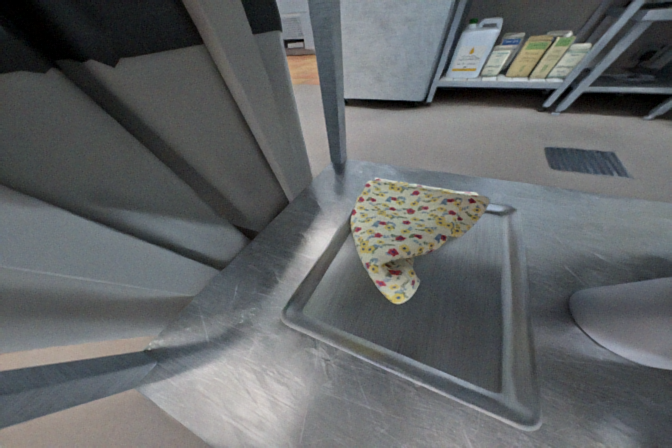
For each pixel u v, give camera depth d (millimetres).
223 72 295
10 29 157
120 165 245
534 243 355
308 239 397
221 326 295
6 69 158
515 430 205
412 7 886
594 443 195
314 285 305
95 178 230
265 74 339
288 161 493
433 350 239
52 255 203
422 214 363
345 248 350
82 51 195
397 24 950
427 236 306
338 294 294
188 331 293
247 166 427
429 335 250
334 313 276
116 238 245
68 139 201
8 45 155
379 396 230
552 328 264
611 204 406
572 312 272
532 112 1170
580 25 1103
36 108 178
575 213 396
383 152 969
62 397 186
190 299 441
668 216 376
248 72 311
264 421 222
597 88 978
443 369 226
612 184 703
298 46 3384
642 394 216
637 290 219
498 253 323
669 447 191
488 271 303
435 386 203
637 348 215
